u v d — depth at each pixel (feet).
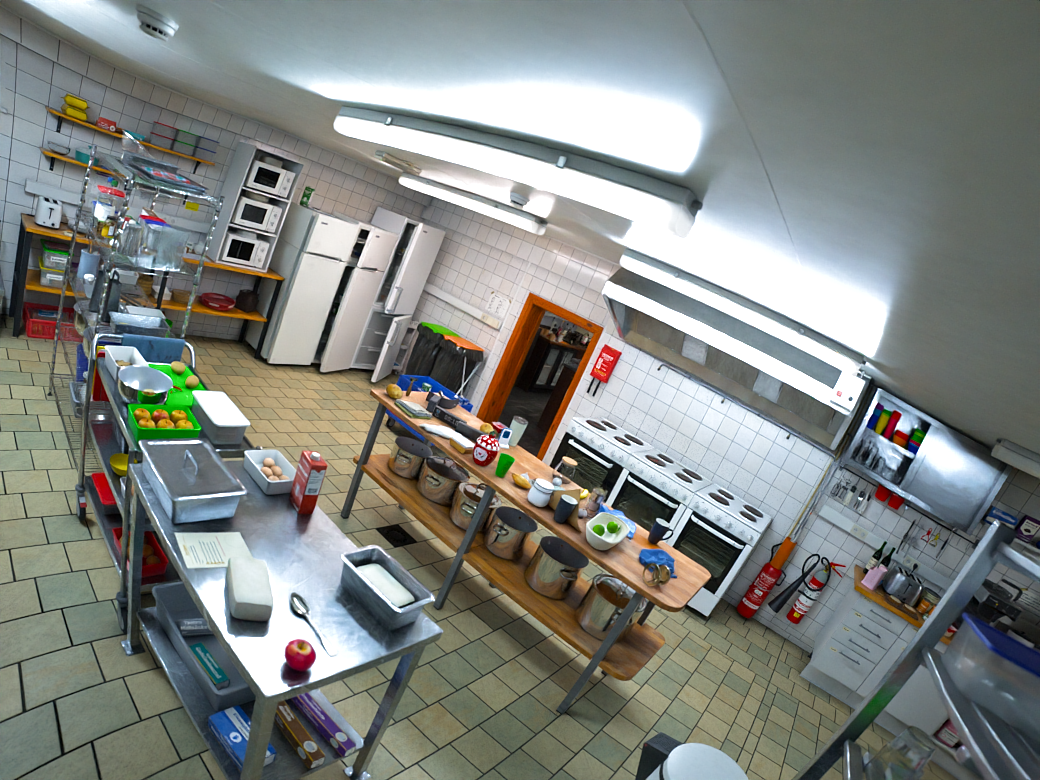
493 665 8.581
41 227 10.110
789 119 2.040
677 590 7.544
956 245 2.198
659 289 13.620
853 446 11.748
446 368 18.990
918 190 1.935
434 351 19.374
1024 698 9.311
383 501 12.322
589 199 4.678
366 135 6.393
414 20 2.683
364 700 6.696
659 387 15.876
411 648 4.492
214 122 13.136
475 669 8.320
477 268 20.105
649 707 8.846
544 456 17.939
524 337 19.017
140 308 8.033
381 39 3.232
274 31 3.697
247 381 14.999
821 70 1.526
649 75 2.322
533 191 8.510
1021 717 2.572
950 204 1.870
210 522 4.675
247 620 3.801
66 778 3.967
